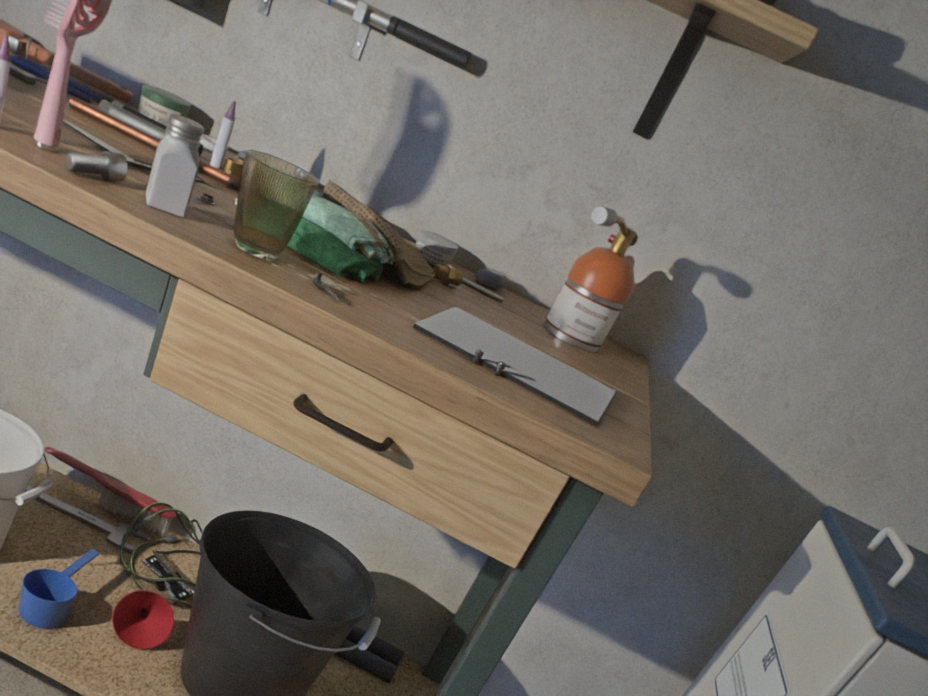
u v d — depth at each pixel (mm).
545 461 969
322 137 1452
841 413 1410
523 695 1792
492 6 1310
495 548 1051
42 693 1602
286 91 1437
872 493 1448
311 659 1365
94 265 1060
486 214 1432
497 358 1063
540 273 1447
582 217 1395
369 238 1117
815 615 1026
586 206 1387
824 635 981
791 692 988
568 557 1640
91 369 1752
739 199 1326
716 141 1303
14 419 1531
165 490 1823
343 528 1745
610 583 1639
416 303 1152
